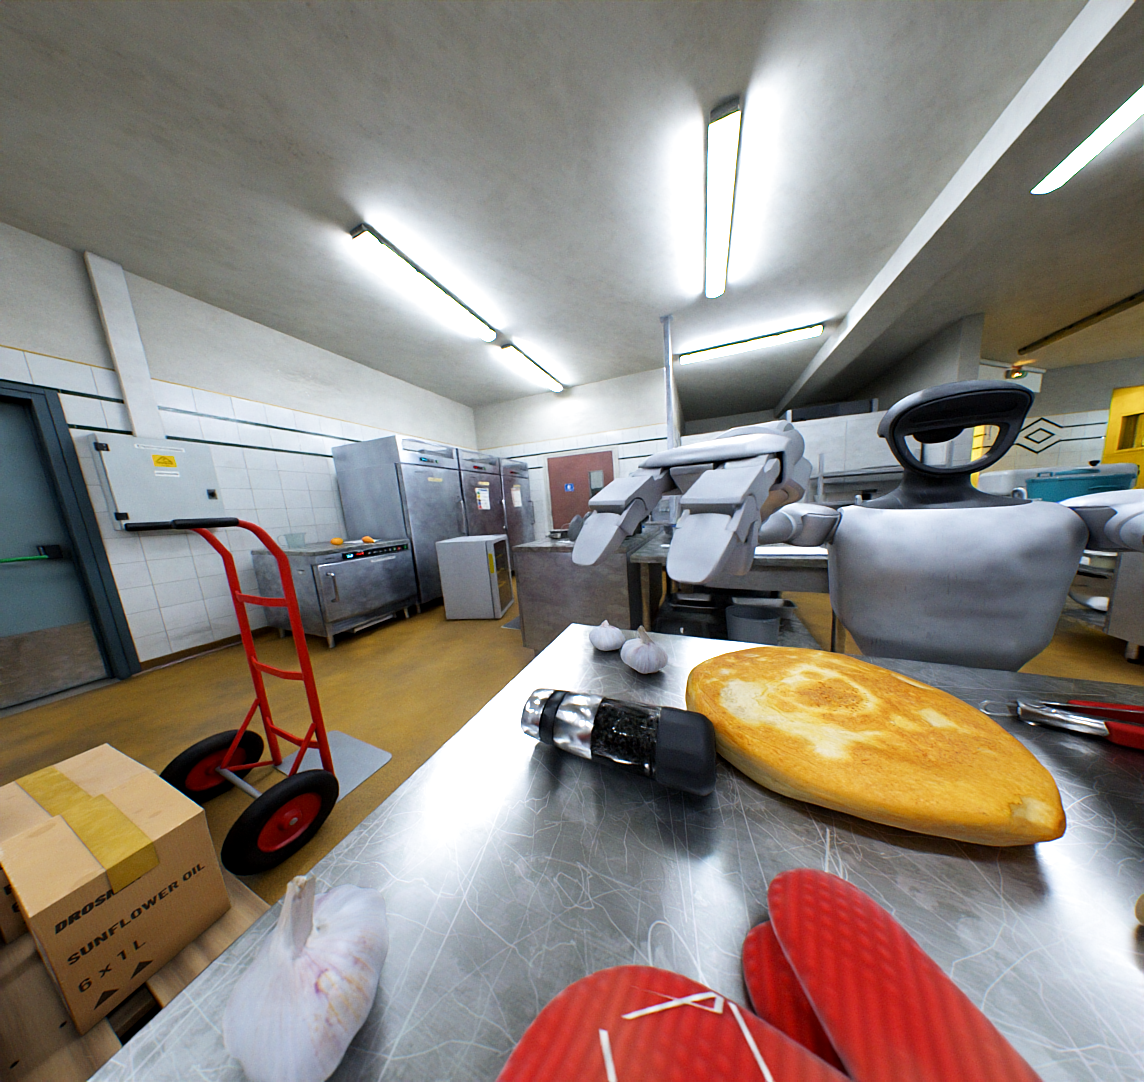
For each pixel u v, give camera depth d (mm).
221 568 2311
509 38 1069
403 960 153
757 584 1351
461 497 3303
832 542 488
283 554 898
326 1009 121
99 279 1829
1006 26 1100
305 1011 119
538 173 1505
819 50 1136
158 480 1959
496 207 1664
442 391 4142
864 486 3740
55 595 1779
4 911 611
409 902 176
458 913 170
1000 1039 103
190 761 993
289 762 1183
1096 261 2304
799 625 1745
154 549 2031
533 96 1223
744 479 146
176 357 2135
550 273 2152
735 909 166
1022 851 185
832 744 231
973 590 381
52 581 1771
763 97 1262
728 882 178
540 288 2294
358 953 134
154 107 1199
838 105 1300
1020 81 1252
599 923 163
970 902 164
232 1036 119
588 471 4314
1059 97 1168
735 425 6047
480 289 2273
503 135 1345
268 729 1140
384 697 1582
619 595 1521
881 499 460
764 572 1333
